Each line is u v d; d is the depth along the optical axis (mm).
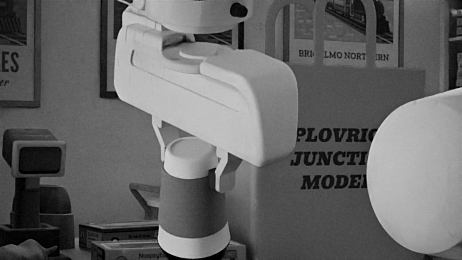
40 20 3181
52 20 3215
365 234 1233
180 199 785
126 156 3330
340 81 1217
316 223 1201
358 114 1229
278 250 1178
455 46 3964
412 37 3868
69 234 1393
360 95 1230
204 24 709
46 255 1044
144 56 797
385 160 555
